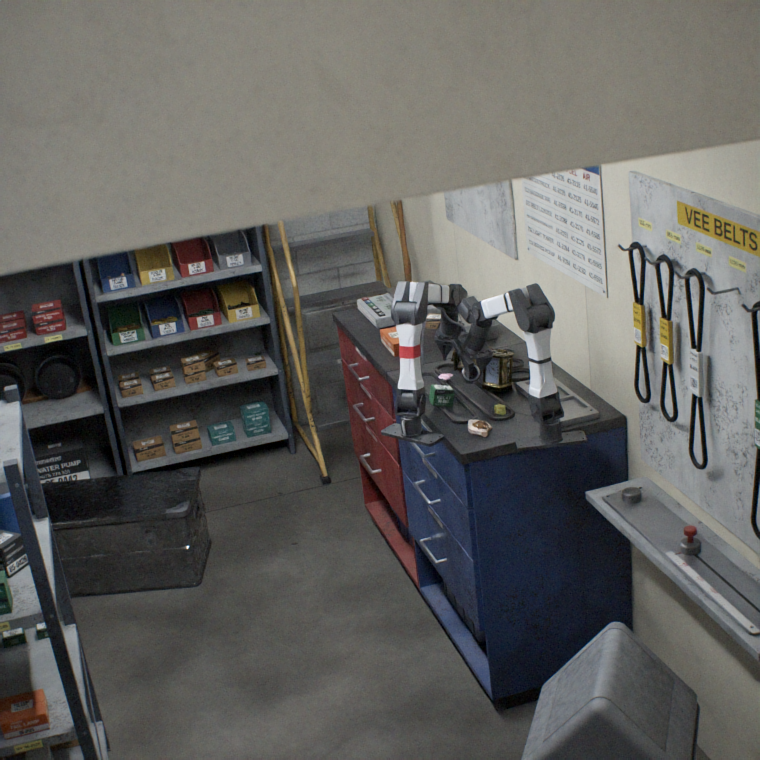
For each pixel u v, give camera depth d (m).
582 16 0.992
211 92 0.927
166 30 0.901
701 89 1.046
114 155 0.922
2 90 0.881
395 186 0.996
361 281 6.035
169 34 0.903
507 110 1.001
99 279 5.620
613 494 3.400
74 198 0.924
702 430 3.003
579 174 3.507
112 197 0.932
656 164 3.050
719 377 2.927
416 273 5.459
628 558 3.747
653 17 1.010
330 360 5.611
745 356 2.785
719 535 3.146
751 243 2.652
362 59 0.952
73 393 5.596
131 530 4.689
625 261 3.353
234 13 0.911
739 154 2.659
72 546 4.716
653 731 2.517
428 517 4.019
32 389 5.650
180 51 0.909
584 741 2.490
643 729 2.495
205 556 4.971
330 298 5.678
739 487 2.942
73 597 4.799
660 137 1.050
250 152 0.952
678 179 2.957
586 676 2.626
